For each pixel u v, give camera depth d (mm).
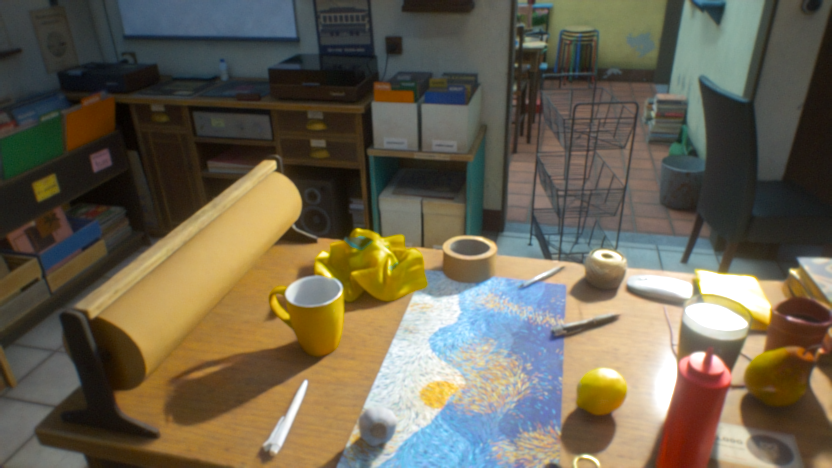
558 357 937
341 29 3087
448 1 2766
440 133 2732
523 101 4744
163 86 3166
